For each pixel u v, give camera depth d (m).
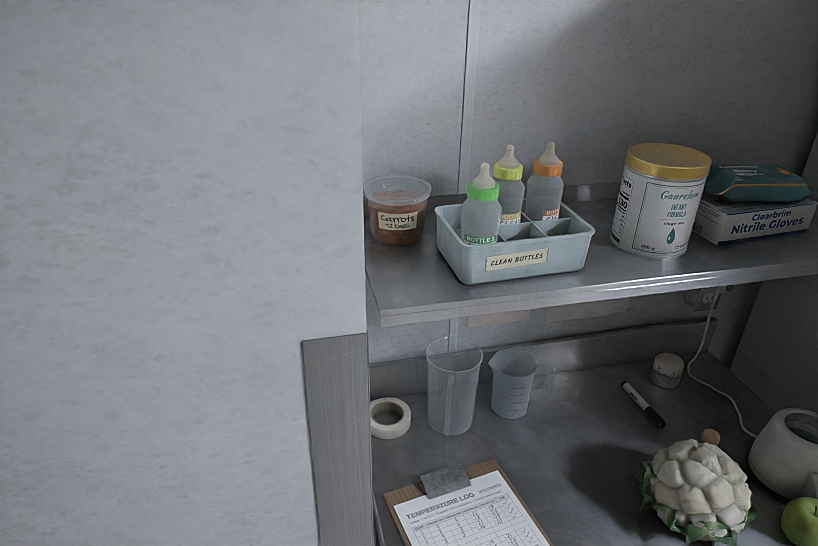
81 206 0.357
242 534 0.533
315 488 0.523
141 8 0.314
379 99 0.968
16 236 0.357
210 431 0.466
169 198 0.367
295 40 0.339
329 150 0.376
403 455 1.124
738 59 1.086
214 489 0.497
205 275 0.399
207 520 0.513
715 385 1.318
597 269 0.915
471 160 1.061
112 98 0.332
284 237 0.398
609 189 1.155
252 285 0.411
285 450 0.494
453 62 0.966
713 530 0.925
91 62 0.321
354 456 0.514
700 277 0.915
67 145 0.339
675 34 1.033
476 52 0.967
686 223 0.927
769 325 1.316
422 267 0.911
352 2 0.336
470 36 0.950
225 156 0.363
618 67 1.038
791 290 1.250
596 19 0.987
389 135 1.002
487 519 0.999
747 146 1.188
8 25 0.304
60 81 0.322
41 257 0.367
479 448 1.143
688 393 1.293
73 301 0.386
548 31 0.978
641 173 0.906
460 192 1.085
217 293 0.407
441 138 1.027
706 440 1.086
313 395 0.470
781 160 1.226
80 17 0.309
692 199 0.906
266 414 0.470
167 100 0.339
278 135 0.364
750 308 1.428
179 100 0.341
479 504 1.025
